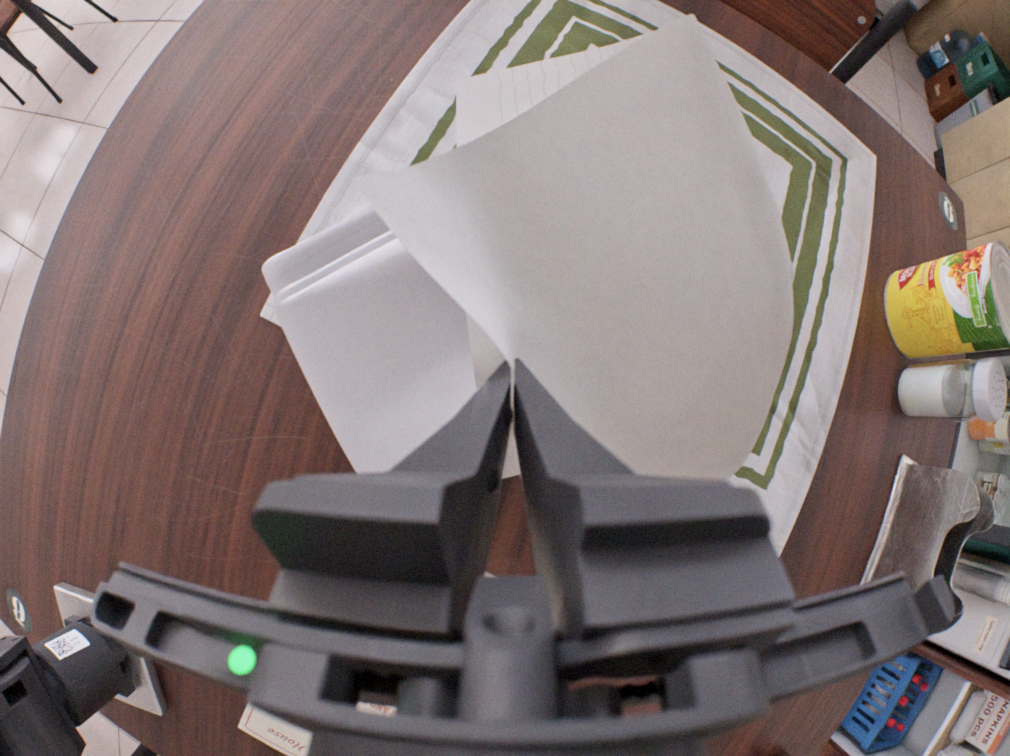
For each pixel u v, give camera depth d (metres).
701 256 0.139
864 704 0.876
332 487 0.052
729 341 0.151
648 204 0.136
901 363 0.244
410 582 0.058
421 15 0.227
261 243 0.213
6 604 0.178
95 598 0.054
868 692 0.898
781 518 0.228
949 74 1.007
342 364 0.184
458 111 0.172
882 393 0.241
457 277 0.116
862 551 0.235
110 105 0.911
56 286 0.199
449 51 0.225
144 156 0.208
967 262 0.166
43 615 0.183
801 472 0.230
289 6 0.220
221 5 0.216
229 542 0.204
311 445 0.211
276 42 0.218
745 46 0.247
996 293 0.146
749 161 0.125
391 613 0.054
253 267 0.212
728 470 0.198
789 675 0.050
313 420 0.211
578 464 0.076
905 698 0.738
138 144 0.208
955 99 1.004
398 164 0.219
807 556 0.230
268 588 0.205
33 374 0.194
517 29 0.230
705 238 0.136
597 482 0.057
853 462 0.236
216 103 0.213
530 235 0.143
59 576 0.188
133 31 0.924
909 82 1.199
